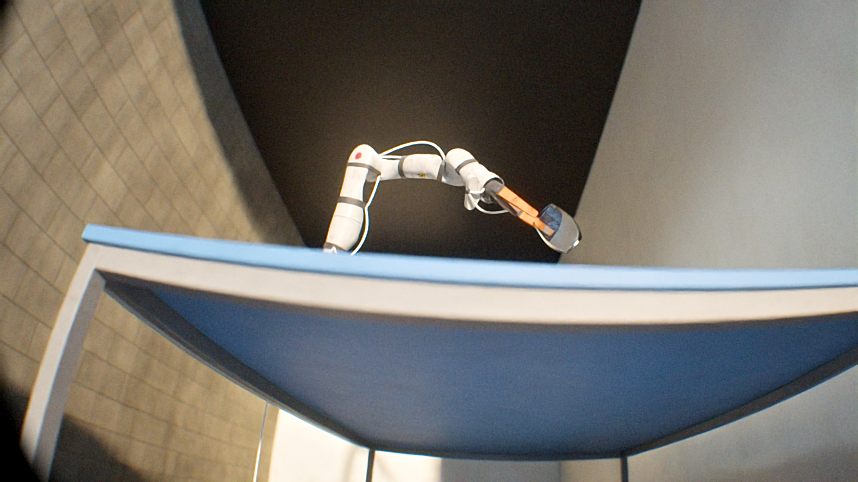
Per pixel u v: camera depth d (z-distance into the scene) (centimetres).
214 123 301.1
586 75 313.7
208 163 298.1
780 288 40.7
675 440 137.3
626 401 83.5
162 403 227.5
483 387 72.1
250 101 334.2
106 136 181.8
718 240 165.0
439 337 51.6
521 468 413.8
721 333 51.1
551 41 291.4
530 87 325.3
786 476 97.2
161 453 214.9
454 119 353.6
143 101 211.8
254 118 350.3
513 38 290.7
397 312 37.9
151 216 230.3
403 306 38.2
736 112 153.2
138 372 207.1
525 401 81.4
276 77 315.2
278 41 287.9
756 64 137.2
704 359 60.4
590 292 40.1
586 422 105.2
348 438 144.4
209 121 293.4
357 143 377.1
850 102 90.0
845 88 91.6
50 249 141.7
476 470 410.1
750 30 139.2
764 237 132.4
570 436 129.7
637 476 213.2
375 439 164.1
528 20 278.6
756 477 111.8
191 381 267.6
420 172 126.3
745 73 145.2
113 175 191.0
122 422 182.6
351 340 54.8
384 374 68.3
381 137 371.0
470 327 40.0
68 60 142.6
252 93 327.2
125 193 203.1
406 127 361.4
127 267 37.1
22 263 122.1
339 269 38.8
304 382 80.6
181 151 260.5
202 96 279.1
